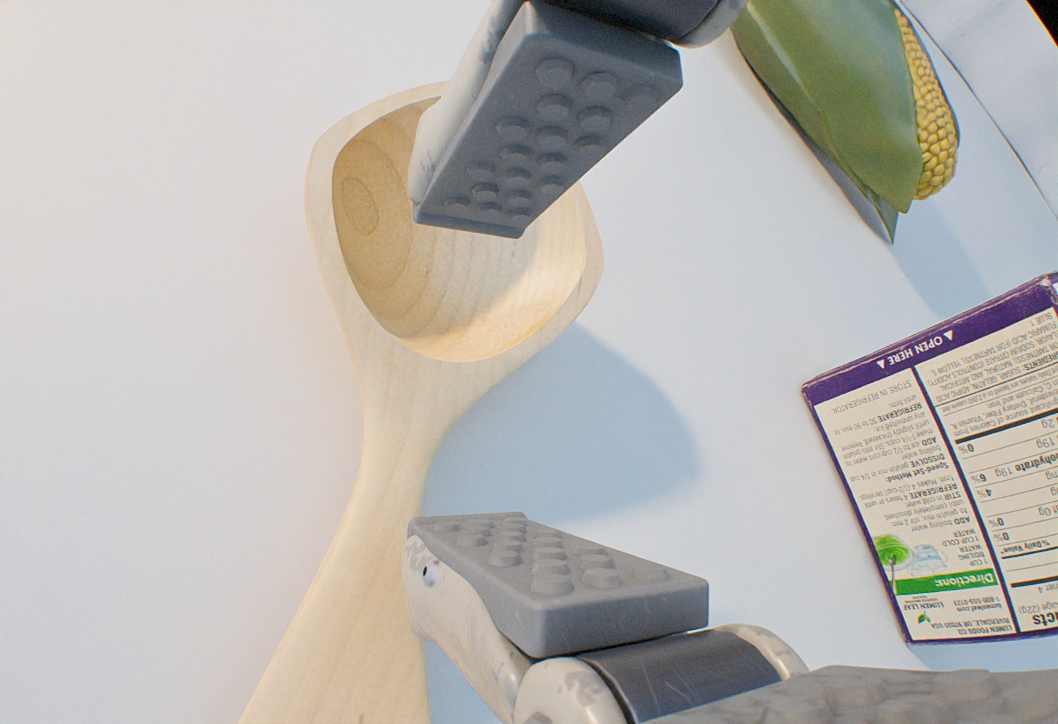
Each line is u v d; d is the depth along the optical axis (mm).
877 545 153
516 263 115
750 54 227
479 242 116
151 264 96
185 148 107
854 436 154
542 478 117
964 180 353
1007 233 364
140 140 103
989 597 128
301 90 125
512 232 74
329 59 132
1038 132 499
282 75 124
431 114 62
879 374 145
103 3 109
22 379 81
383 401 91
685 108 199
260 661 83
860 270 217
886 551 151
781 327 176
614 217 158
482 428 115
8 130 91
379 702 76
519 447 117
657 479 131
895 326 215
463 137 52
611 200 160
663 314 152
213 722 77
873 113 200
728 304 167
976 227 325
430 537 57
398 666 79
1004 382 119
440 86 96
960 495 132
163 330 94
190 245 101
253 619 84
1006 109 507
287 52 127
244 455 93
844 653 138
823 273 201
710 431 144
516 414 120
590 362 134
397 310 105
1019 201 432
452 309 112
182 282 98
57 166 94
